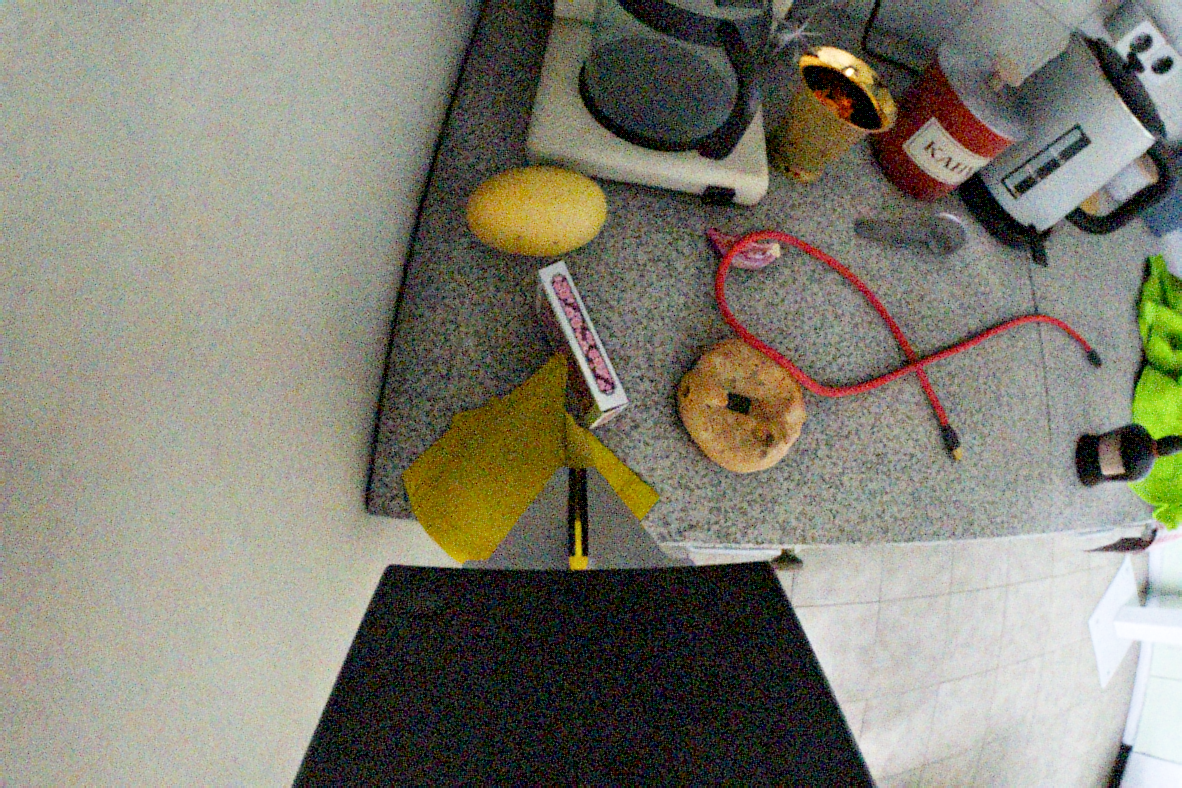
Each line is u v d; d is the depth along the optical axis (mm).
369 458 322
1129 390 461
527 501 197
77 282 75
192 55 93
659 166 360
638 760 58
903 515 370
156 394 109
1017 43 454
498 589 91
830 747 57
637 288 375
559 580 94
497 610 86
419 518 312
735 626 82
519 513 205
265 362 173
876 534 363
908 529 368
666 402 360
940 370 405
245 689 151
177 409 120
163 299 108
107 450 89
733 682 70
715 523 347
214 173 120
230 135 123
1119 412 449
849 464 372
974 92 319
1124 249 526
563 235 330
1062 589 1383
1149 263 531
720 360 347
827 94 381
